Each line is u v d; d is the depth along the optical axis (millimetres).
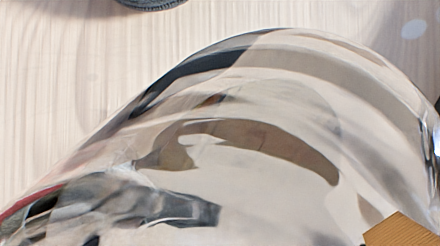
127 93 426
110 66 428
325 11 417
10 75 434
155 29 426
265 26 420
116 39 428
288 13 419
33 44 434
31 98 432
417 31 411
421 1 411
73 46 431
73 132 428
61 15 433
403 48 411
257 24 420
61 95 430
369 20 414
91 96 428
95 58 429
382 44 412
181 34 425
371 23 413
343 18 415
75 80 430
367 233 72
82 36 431
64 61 431
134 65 426
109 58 428
